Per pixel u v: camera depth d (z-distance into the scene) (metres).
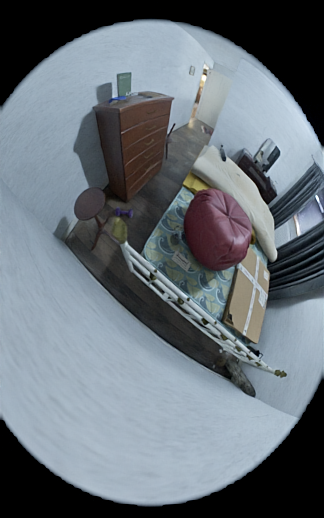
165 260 0.869
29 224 0.479
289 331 0.577
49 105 0.264
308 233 0.499
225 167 1.052
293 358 0.350
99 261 1.344
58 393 0.085
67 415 0.066
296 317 0.537
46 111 0.282
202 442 0.105
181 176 1.782
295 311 0.584
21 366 0.059
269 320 0.997
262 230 0.859
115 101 0.517
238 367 1.034
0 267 0.108
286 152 0.662
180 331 1.248
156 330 1.232
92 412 0.101
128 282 1.323
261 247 1.025
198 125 2.603
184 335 1.240
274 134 0.671
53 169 0.716
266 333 0.952
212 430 0.149
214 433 0.135
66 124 0.538
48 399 0.063
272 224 1.052
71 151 0.783
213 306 0.822
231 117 1.162
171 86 1.043
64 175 0.878
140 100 0.592
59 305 0.287
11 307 0.101
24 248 0.275
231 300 0.787
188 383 0.461
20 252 0.233
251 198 0.977
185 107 1.842
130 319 1.017
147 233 1.476
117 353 0.346
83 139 0.813
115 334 0.480
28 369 0.068
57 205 0.991
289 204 0.928
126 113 0.597
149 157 1.266
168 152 1.931
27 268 0.233
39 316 0.172
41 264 0.351
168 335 1.228
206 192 0.685
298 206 0.712
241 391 0.702
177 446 0.094
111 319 0.618
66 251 1.096
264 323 1.070
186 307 0.571
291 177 0.865
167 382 0.369
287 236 0.997
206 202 0.660
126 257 0.593
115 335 0.470
